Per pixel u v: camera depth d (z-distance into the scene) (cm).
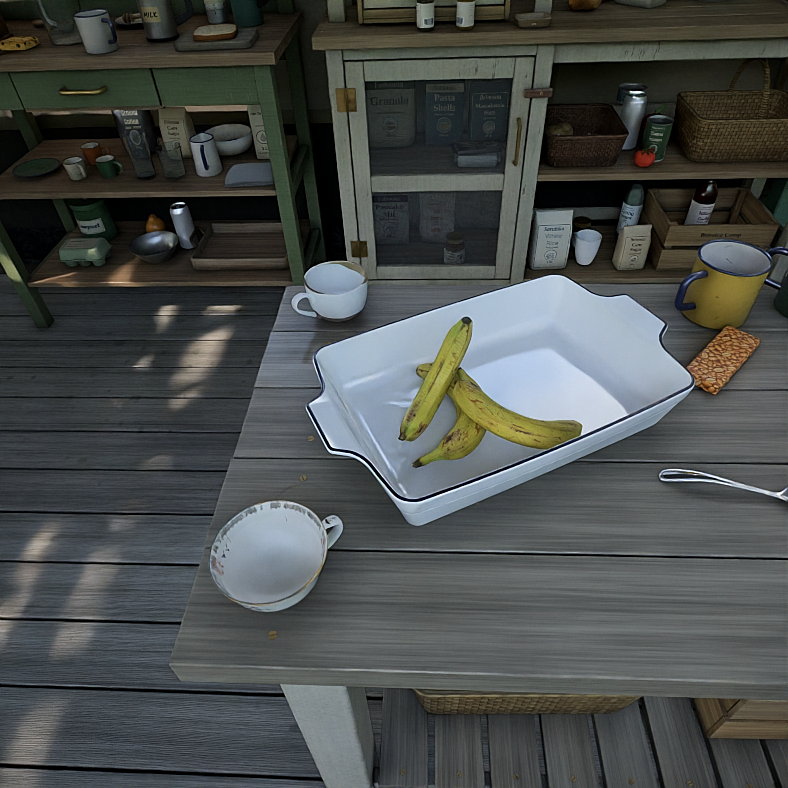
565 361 72.3
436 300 83.1
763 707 81.0
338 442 55.6
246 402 185.0
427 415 62.7
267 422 67.2
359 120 166.6
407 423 60.7
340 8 158.4
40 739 117.8
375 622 49.9
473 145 171.0
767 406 66.3
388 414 66.9
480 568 53.2
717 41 150.5
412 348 71.4
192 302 225.5
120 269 208.5
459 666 47.1
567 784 87.7
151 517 155.1
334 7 158.3
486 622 49.6
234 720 119.0
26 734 118.5
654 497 58.0
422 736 93.0
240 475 61.8
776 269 193.6
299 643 48.9
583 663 46.9
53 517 156.2
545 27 149.2
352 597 51.6
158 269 207.7
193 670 48.6
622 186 220.9
